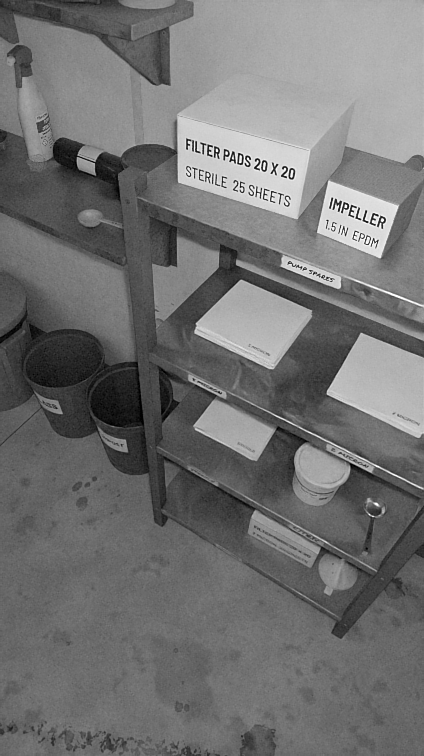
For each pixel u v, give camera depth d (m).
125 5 0.960
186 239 1.421
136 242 0.934
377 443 1.012
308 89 0.898
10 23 1.250
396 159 0.988
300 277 1.294
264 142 0.773
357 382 1.083
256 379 1.110
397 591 1.713
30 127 1.337
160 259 1.452
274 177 0.804
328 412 1.058
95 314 1.918
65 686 1.498
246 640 1.597
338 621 1.535
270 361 1.113
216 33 1.018
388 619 1.653
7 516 1.834
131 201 0.874
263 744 1.425
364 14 0.866
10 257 1.984
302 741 1.433
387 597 1.699
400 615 1.663
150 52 1.075
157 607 1.651
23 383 2.087
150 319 1.091
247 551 1.639
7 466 1.966
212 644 1.586
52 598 1.657
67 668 1.528
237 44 1.010
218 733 1.437
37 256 1.878
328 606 1.538
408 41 0.857
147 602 1.660
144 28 0.916
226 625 1.623
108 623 1.614
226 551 1.653
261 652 1.576
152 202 0.854
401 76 0.895
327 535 1.284
